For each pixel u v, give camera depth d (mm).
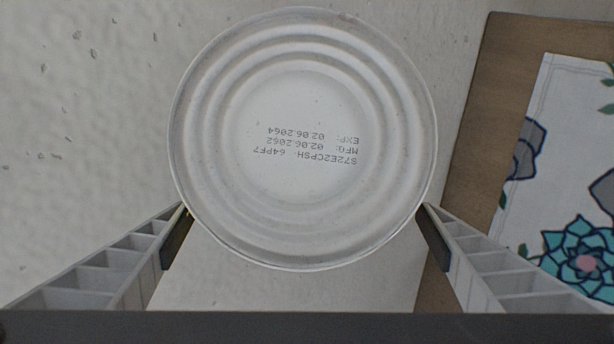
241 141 128
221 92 131
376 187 123
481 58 375
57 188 194
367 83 128
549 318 59
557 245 359
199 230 254
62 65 178
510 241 387
